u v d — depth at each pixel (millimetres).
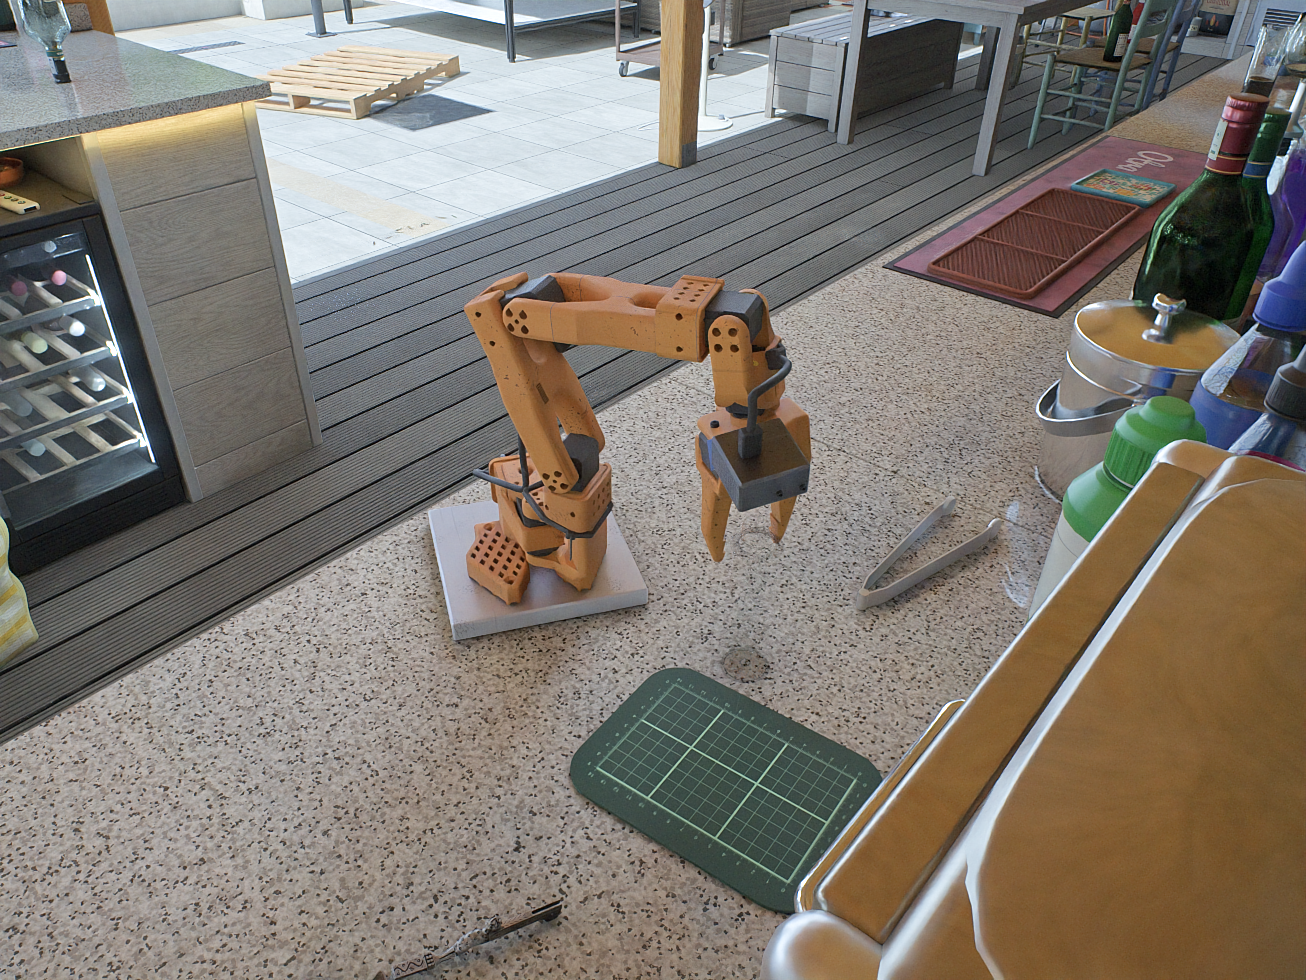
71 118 1880
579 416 697
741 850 590
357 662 716
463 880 574
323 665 713
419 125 5266
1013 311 1237
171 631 2067
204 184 2153
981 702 263
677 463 939
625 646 735
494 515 838
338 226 4018
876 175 4703
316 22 7113
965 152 5045
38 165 2143
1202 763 229
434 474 2563
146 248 2110
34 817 604
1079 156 1785
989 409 1034
